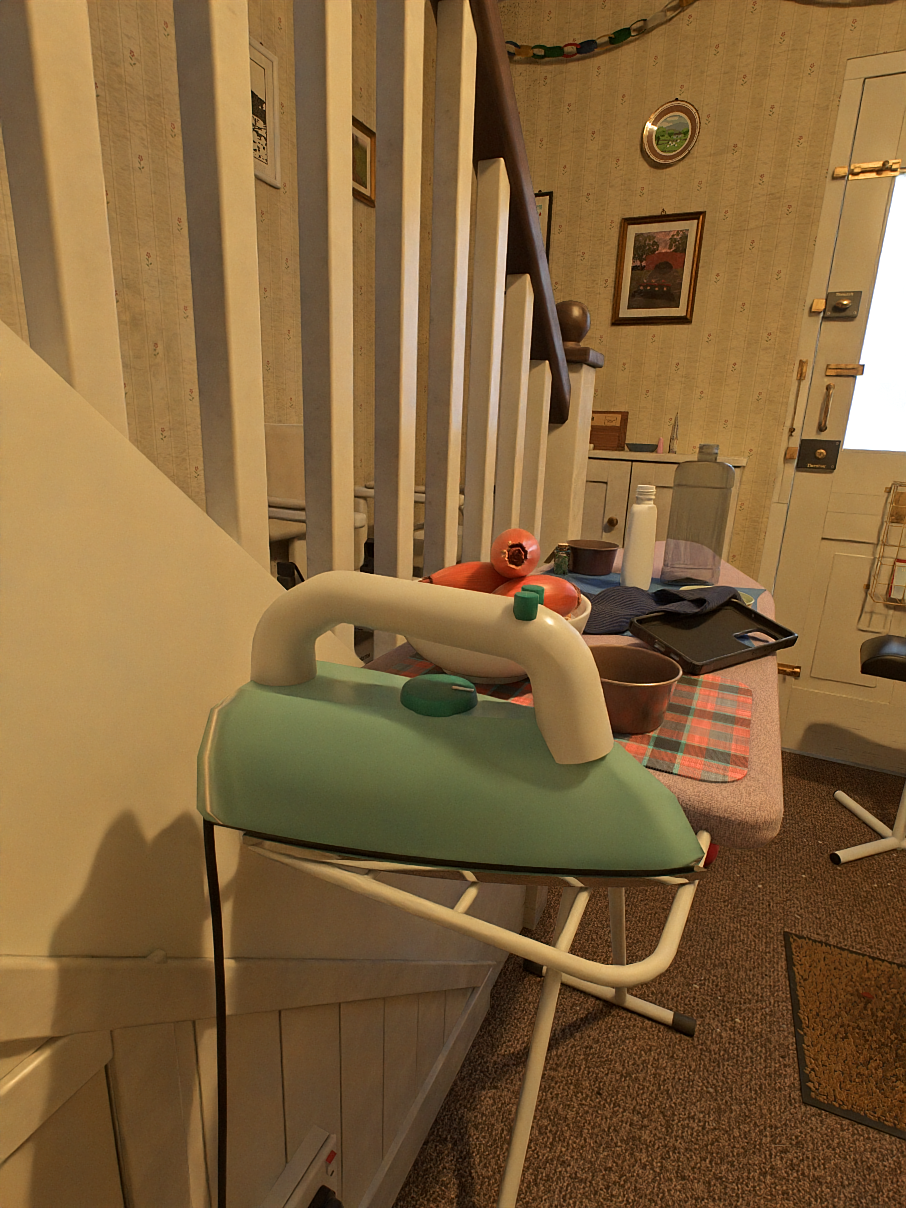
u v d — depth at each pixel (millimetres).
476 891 314
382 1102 832
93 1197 419
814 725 2197
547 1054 1123
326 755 320
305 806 322
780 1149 989
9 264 1098
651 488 794
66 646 347
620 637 645
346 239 513
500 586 474
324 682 357
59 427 326
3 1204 361
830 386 1931
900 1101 1065
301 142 487
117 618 373
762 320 1988
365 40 1847
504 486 956
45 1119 368
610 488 2070
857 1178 955
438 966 924
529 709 334
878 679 2093
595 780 312
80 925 381
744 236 1958
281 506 1469
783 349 1982
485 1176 936
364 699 337
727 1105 1051
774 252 1935
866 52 1745
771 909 1493
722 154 1934
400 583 328
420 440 2491
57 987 361
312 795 321
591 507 2118
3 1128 345
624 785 313
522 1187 925
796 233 1902
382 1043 804
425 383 2460
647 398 2180
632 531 801
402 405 628
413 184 587
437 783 312
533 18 2063
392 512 658
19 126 305
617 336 2175
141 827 412
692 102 1936
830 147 1823
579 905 305
